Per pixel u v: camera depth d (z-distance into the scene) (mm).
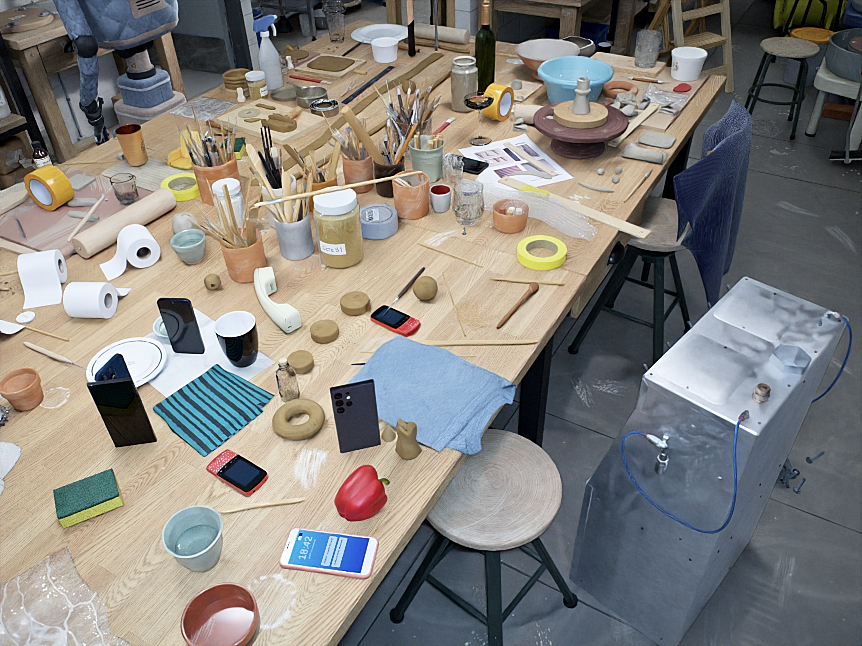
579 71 2543
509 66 2827
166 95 3234
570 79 2559
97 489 1227
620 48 4810
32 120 3337
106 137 3200
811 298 2906
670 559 1621
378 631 1876
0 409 1376
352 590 1101
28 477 1293
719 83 2624
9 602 1103
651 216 2397
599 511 1723
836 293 2927
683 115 2416
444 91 2647
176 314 1473
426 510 1235
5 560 1161
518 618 1891
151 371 1481
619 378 2582
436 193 1980
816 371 1499
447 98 2595
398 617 1875
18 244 1890
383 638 1861
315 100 2547
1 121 3271
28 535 1197
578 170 2135
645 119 2372
